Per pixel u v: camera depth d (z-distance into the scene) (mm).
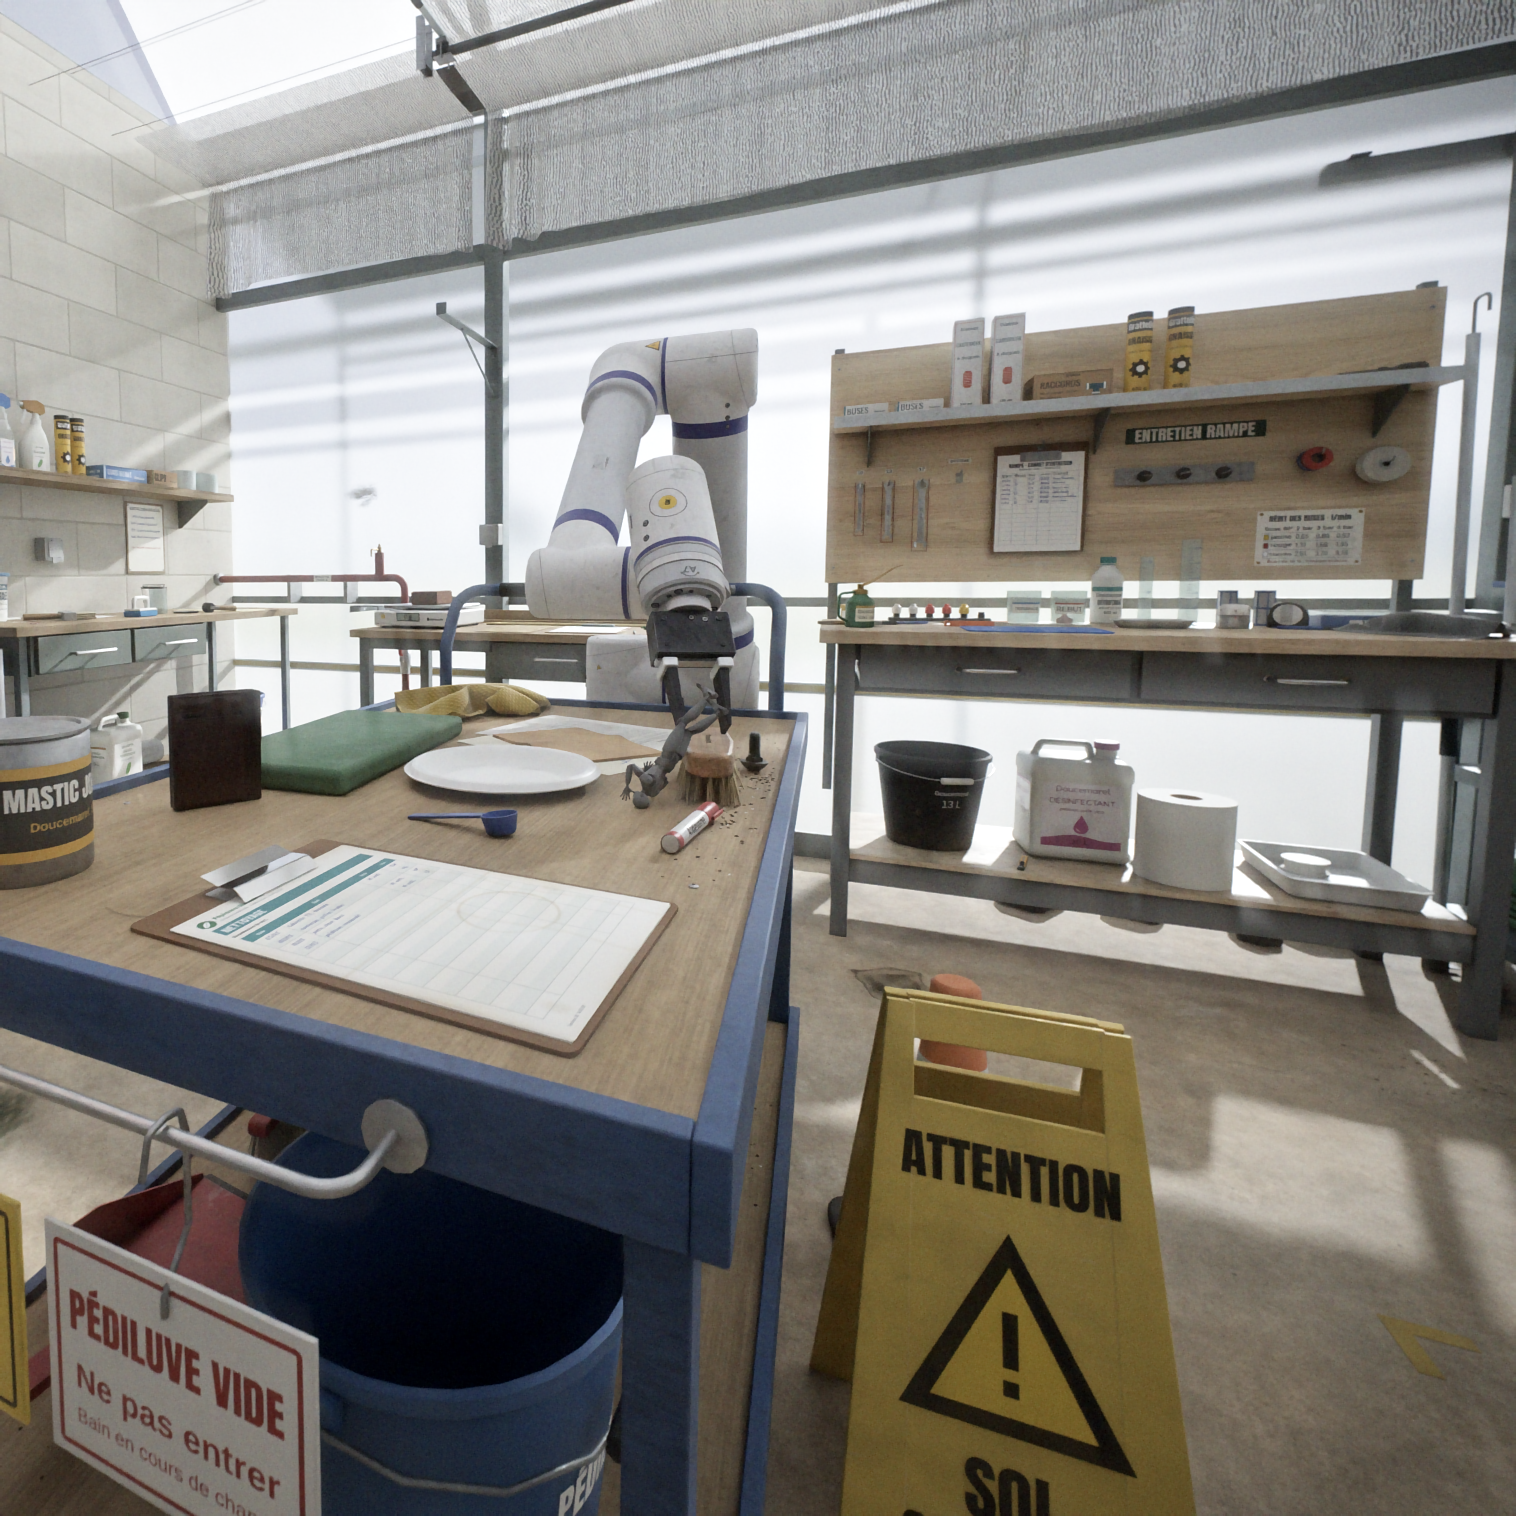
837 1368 1108
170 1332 421
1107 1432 757
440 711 1428
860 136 2734
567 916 597
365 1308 756
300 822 849
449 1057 412
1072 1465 762
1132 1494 743
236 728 917
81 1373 453
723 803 892
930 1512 793
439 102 3179
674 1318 375
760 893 616
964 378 2538
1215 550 2409
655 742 1220
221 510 4154
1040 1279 796
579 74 3028
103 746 3060
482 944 554
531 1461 522
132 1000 488
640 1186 361
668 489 1028
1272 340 2325
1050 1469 767
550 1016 463
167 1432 427
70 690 3359
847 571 2828
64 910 631
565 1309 706
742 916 606
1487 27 2124
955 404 2553
